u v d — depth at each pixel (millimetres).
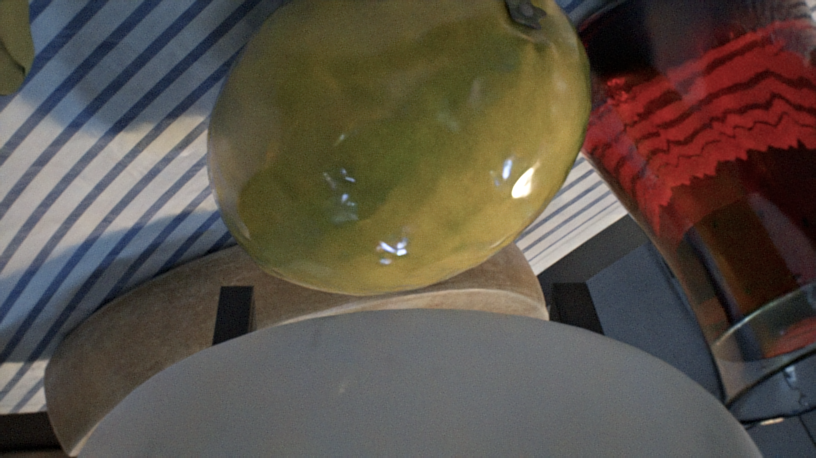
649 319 1796
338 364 121
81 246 287
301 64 199
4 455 380
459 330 127
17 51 188
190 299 298
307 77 198
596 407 118
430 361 121
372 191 198
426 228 203
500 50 193
